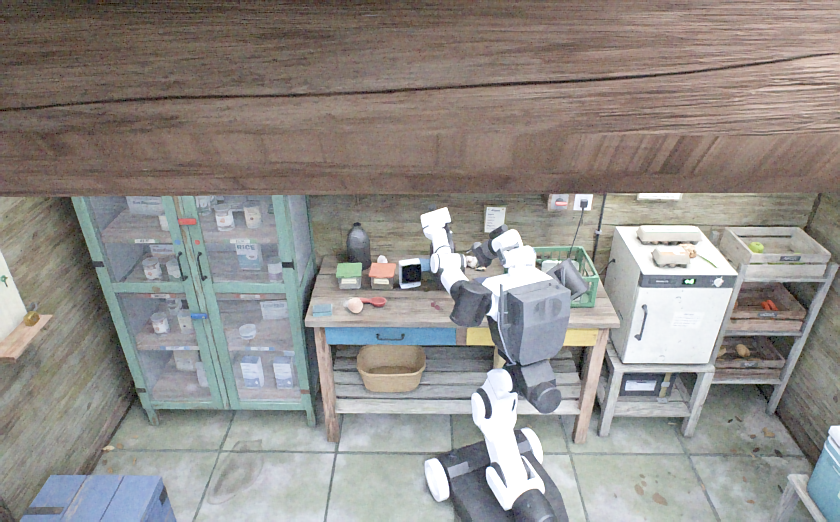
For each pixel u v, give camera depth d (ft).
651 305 9.098
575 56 0.605
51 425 9.001
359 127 0.643
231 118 0.638
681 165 0.696
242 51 0.606
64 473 9.352
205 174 0.712
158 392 10.329
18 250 8.248
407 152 0.676
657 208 10.199
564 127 0.642
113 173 0.710
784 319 10.232
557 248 9.704
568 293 6.826
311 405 10.387
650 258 9.186
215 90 0.622
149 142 0.660
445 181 0.735
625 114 0.634
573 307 9.167
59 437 9.220
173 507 9.316
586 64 0.608
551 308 6.799
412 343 9.207
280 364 10.438
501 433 8.679
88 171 0.707
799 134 0.644
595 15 0.606
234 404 10.388
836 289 9.660
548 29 0.606
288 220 8.547
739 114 0.633
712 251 9.379
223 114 0.635
